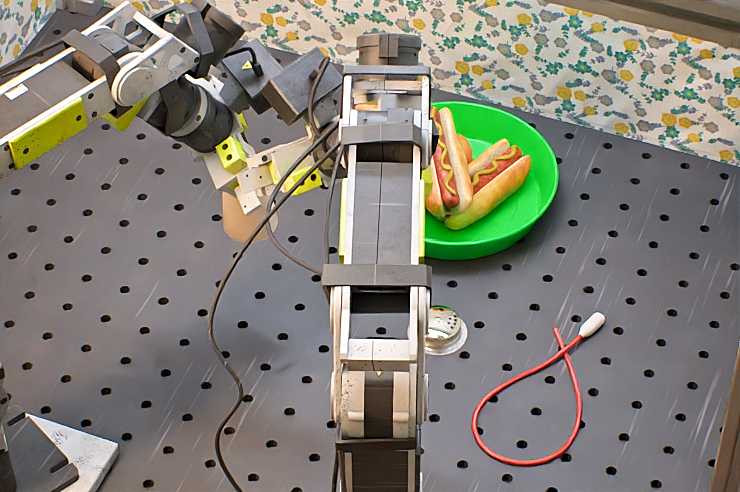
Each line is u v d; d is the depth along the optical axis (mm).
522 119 2480
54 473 2046
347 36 2519
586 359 2191
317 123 1860
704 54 2312
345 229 1639
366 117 1702
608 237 2328
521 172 2357
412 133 1677
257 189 1883
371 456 1704
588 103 2440
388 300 1650
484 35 2427
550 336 2216
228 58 1970
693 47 2311
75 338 2219
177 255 2313
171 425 2127
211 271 2293
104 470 2069
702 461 2085
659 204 2368
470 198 2260
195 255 2312
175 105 1869
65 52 1818
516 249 2315
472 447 2103
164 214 2362
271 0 2526
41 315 2245
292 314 2244
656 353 2196
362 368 1575
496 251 2303
